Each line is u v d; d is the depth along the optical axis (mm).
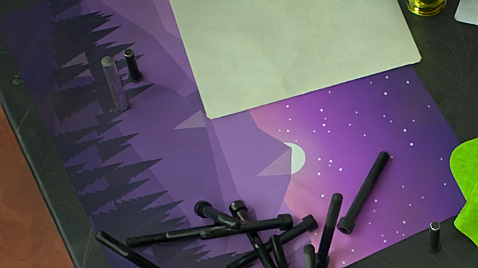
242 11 1104
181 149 1048
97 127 1058
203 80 1073
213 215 986
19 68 1083
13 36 1097
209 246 1010
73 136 1054
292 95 1067
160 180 1036
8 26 1101
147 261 974
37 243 1973
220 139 1051
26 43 1093
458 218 1006
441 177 1034
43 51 1090
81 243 1014
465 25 1098
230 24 1098
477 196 997
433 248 1003
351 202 1026
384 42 1088
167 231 1016
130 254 962
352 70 1076
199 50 1086
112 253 1009
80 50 1090
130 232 1016
